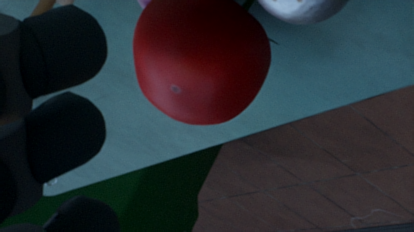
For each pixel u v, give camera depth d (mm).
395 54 344
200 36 309
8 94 193
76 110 230
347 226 2832
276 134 2323
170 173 2185
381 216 2600
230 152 2615
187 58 308
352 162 2288
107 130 599
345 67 371
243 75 320
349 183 2447
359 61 361
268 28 366
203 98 318
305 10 267
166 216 2234
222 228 3549
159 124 542
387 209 2520
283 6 267
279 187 2741
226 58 311
